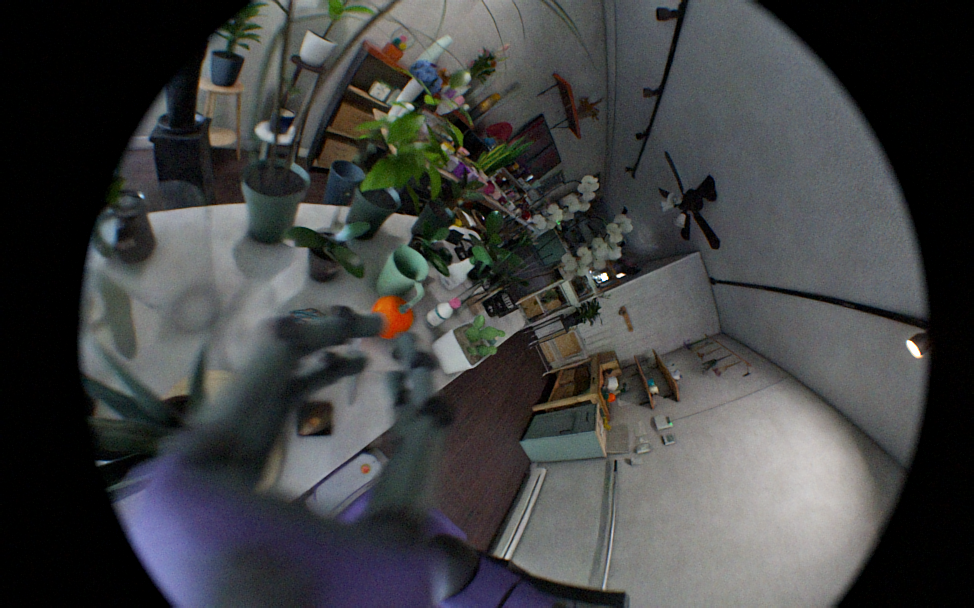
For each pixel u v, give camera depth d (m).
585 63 0.785
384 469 0.075
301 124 0.123
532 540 1.063
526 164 2.429
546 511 1.287
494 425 1.758
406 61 0.508
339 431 0.320
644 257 4.455
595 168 3.197
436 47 0.437
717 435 0.965
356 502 0.248
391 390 0.117
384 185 0.324
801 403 0.498
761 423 0.717
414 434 0.066
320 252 0.311
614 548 0.744
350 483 0.557
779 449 0.477
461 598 0.124
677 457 1.077
